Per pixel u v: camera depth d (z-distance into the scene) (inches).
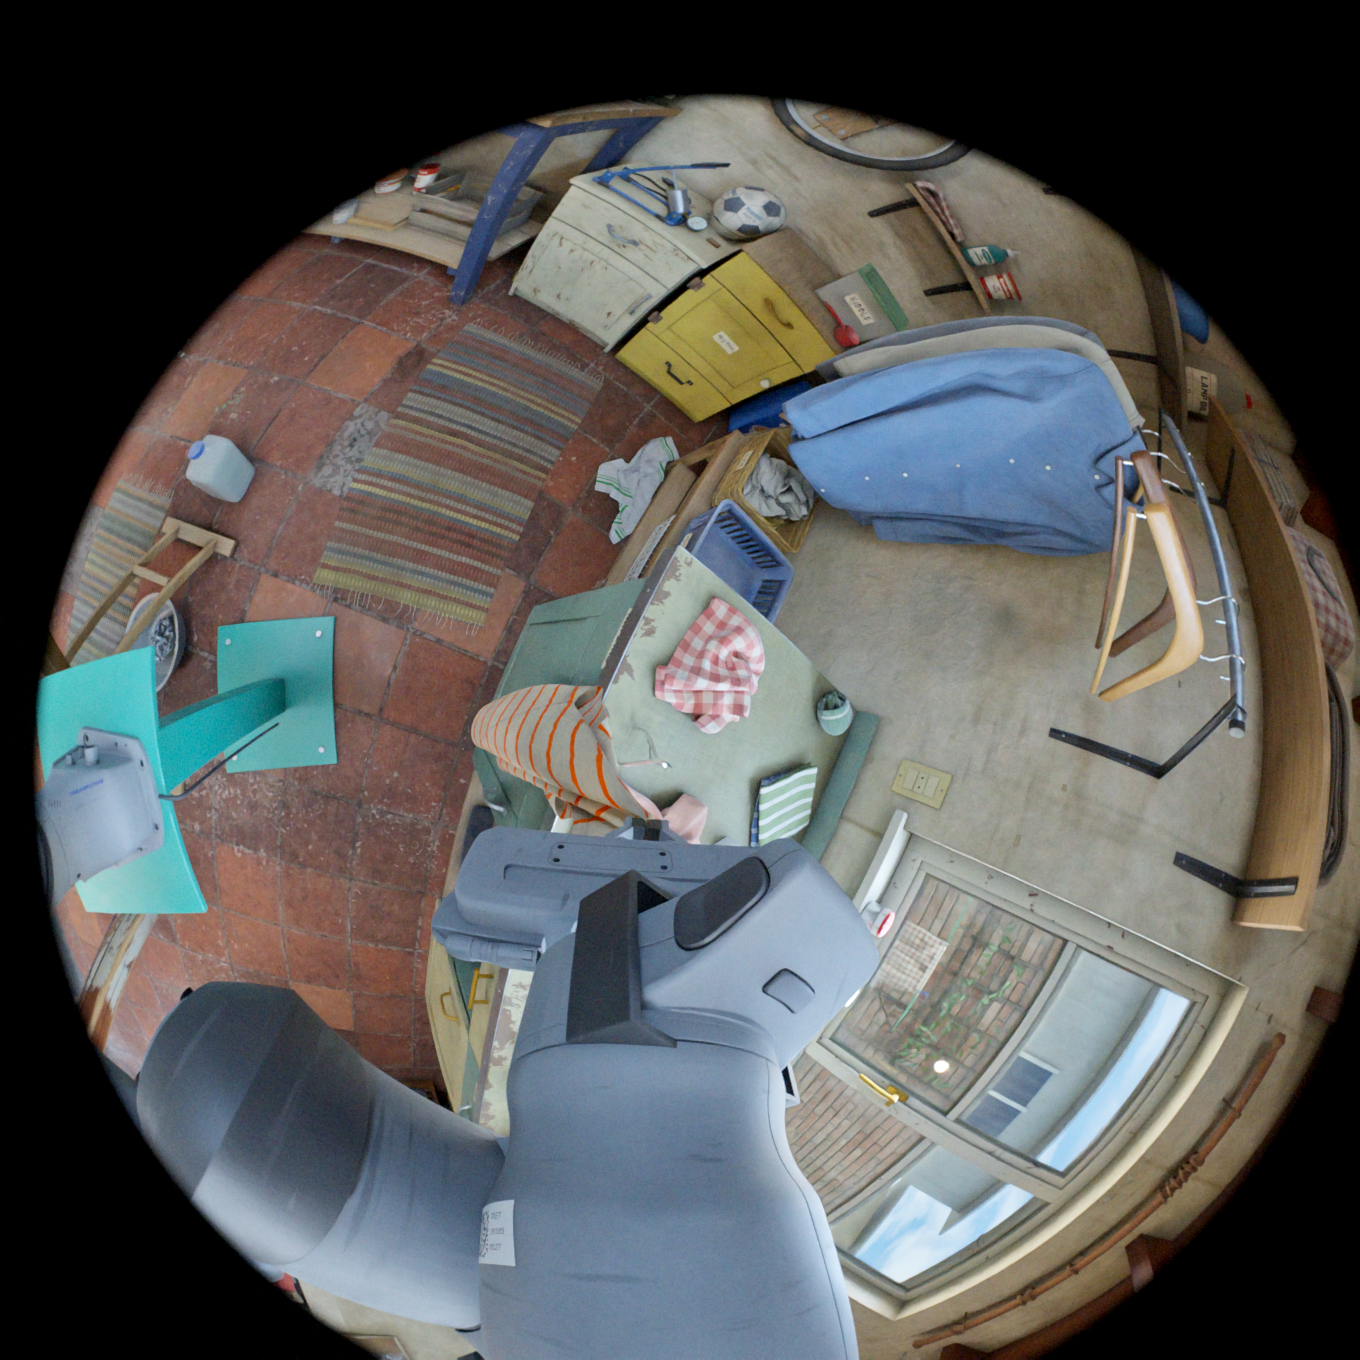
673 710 20.31
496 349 23.74
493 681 43.46
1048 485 15.11
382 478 24.41
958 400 13.11
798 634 41.26
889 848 27.69
